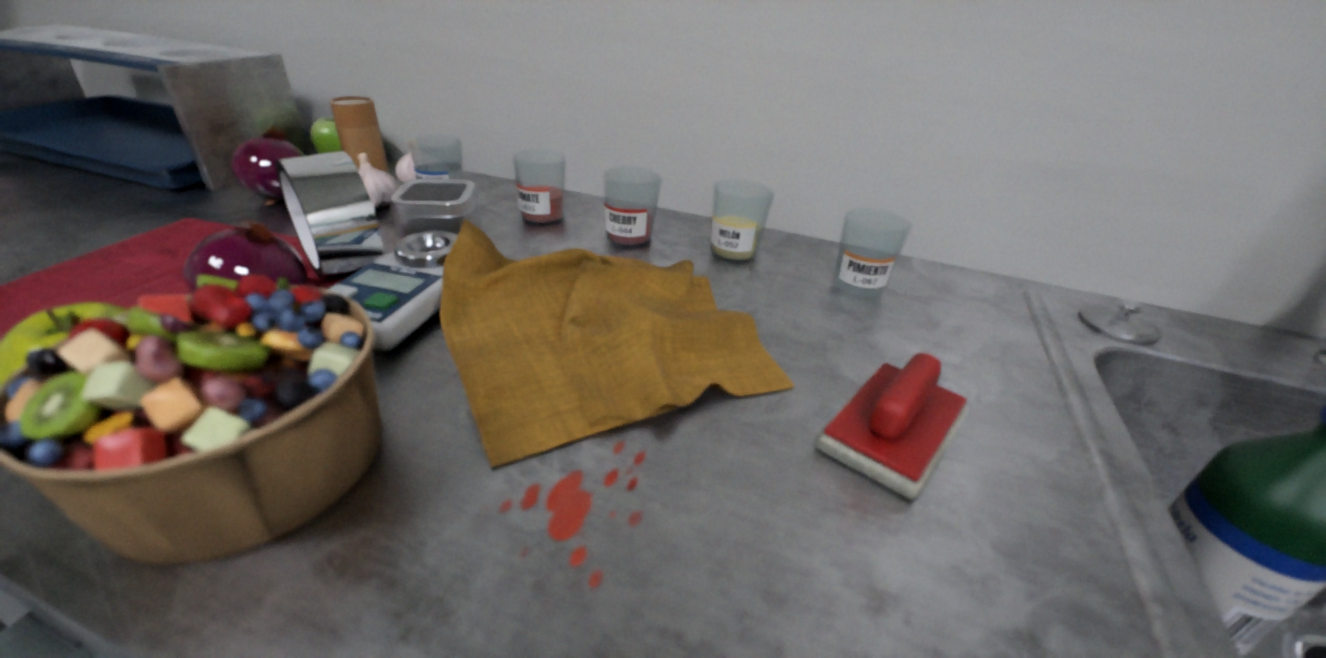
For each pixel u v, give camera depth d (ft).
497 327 1.536
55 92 2.832
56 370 0.909
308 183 1.501
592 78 2.219
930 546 1.031
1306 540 1.092
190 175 2.245
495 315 1.589
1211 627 0.925
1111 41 1.630
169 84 2.031
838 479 1.157
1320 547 1.085
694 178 2.289
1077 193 1.853
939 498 1.131
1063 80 1.714
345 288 1.451
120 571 0.888
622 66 2.154
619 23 2.076
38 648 3.453
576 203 2.378
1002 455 1.248
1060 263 1.979
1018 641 0.890
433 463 1.120
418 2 2.303
